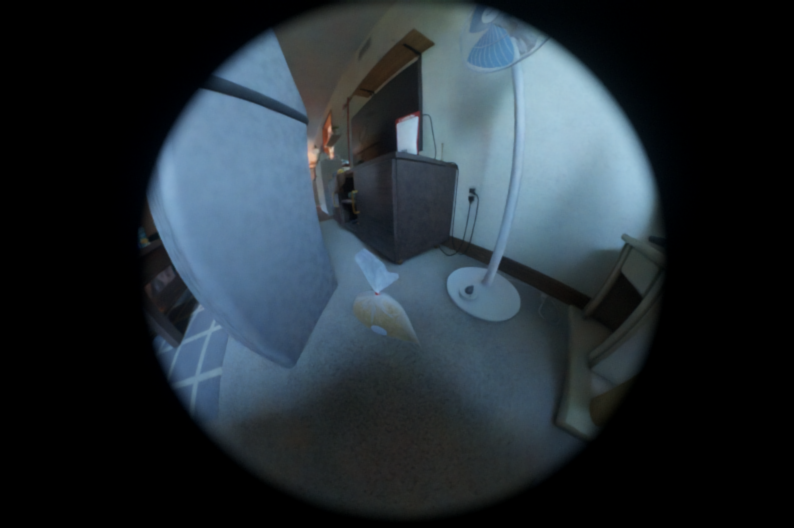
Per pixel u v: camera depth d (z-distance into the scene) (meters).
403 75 0.395
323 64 0.695
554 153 0.266
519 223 0.491
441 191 0.610
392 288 0.544
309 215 0.344
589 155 0.162
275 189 0.210
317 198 3.416
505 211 0.346
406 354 0.314
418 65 0.315
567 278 0.360
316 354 0.292
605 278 0.215
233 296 0.129
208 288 0.090
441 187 0.599
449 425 0.157
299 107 0.190
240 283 0.145
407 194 0.495
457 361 0.286
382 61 0.421
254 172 0.149
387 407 0.199
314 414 0.160
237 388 0.133
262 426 0.091
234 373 0.161
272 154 0.176
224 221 0.112
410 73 0.366
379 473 0.076
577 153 0.196
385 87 0.511
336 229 1.269
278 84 0.102
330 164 1.636
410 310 0.447
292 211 0.274
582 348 0.175
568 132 0.184
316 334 0.347
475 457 0.088
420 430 0.155
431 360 0.296
